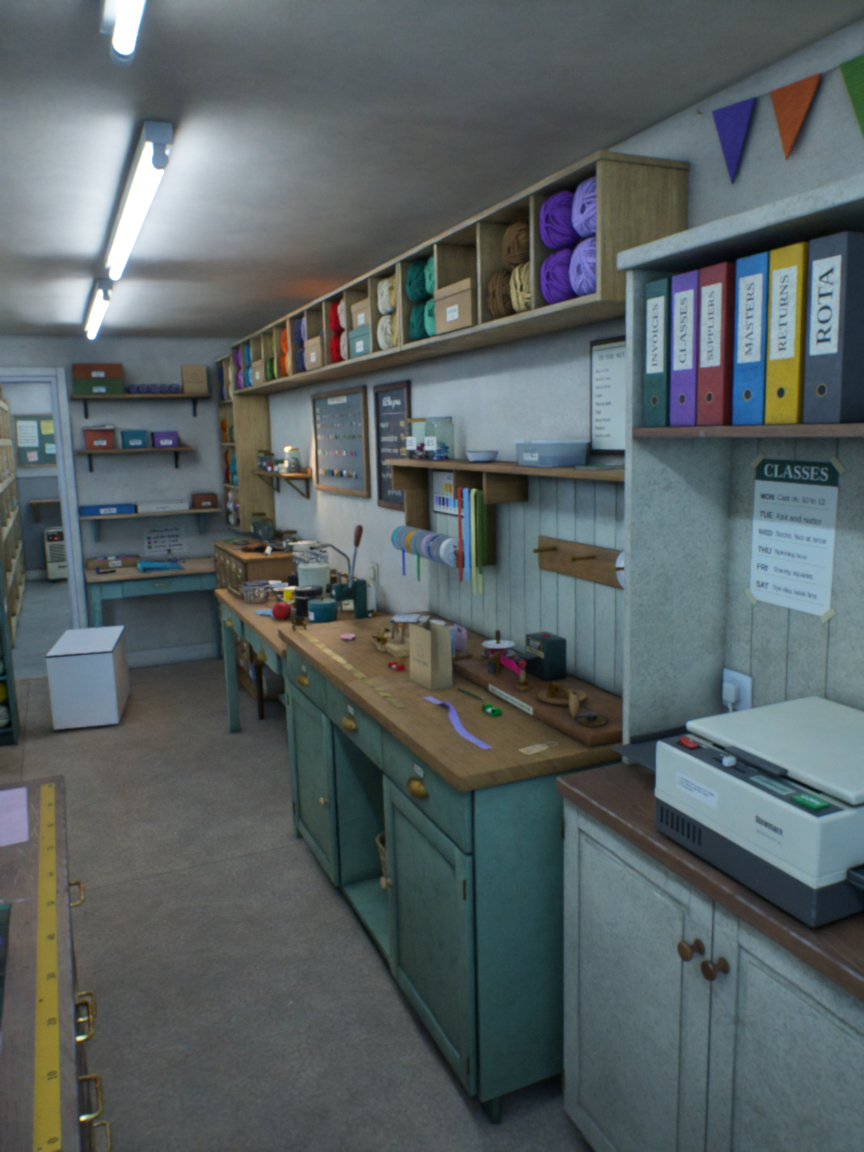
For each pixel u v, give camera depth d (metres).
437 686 2.445
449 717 2.194
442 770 1.900
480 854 1.876
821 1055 1.222
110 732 4.815
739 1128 1.404
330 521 4.675
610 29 1.510
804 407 1.350
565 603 2.533
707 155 1.858
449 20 1.462
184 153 2.113
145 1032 2.367
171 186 2.389
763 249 1.527
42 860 1.456
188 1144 1.984
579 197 1.923
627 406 1.744
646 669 1.839
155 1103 2.110
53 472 10.083
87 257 3.286
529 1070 2.017
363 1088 2.145
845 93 1.531
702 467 1.826
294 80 1.695
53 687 4.783
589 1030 1.810
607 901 1.702
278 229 2.931
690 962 1.475
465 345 2.801
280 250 3.267
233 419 5.720
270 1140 1.991
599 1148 1.811
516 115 1.919
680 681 1.882
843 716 1.536
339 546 4.565
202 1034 2.354
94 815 3.753
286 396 5.290
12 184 2.321
